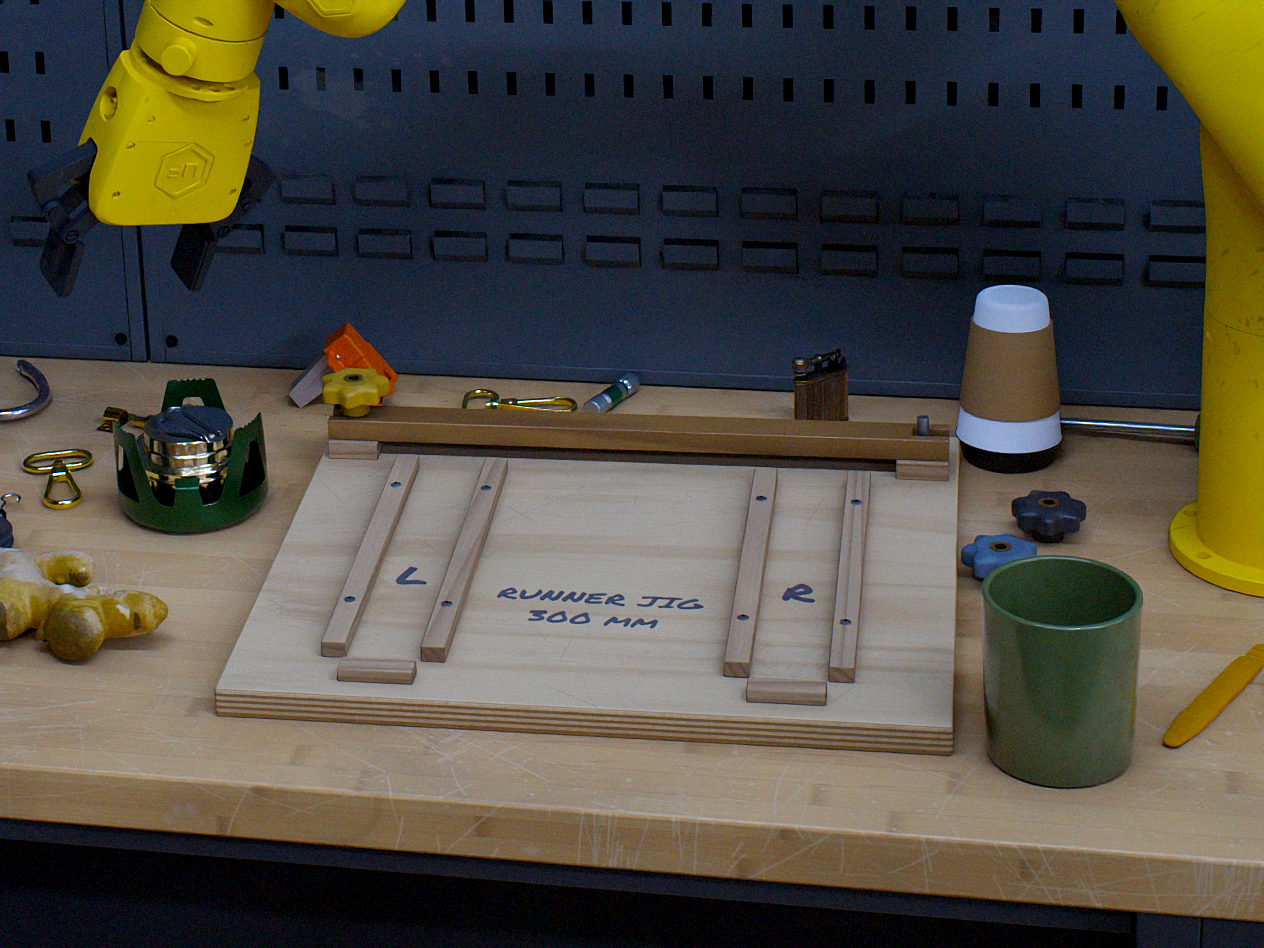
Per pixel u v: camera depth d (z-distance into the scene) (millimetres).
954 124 2019
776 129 2048
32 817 1709
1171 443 1999
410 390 2143
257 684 1734
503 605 1805
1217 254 1786
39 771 1699
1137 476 1958
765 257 2071
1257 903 1555
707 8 2116
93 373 2200
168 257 2181
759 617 1775
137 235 2183
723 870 1619
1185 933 1582
